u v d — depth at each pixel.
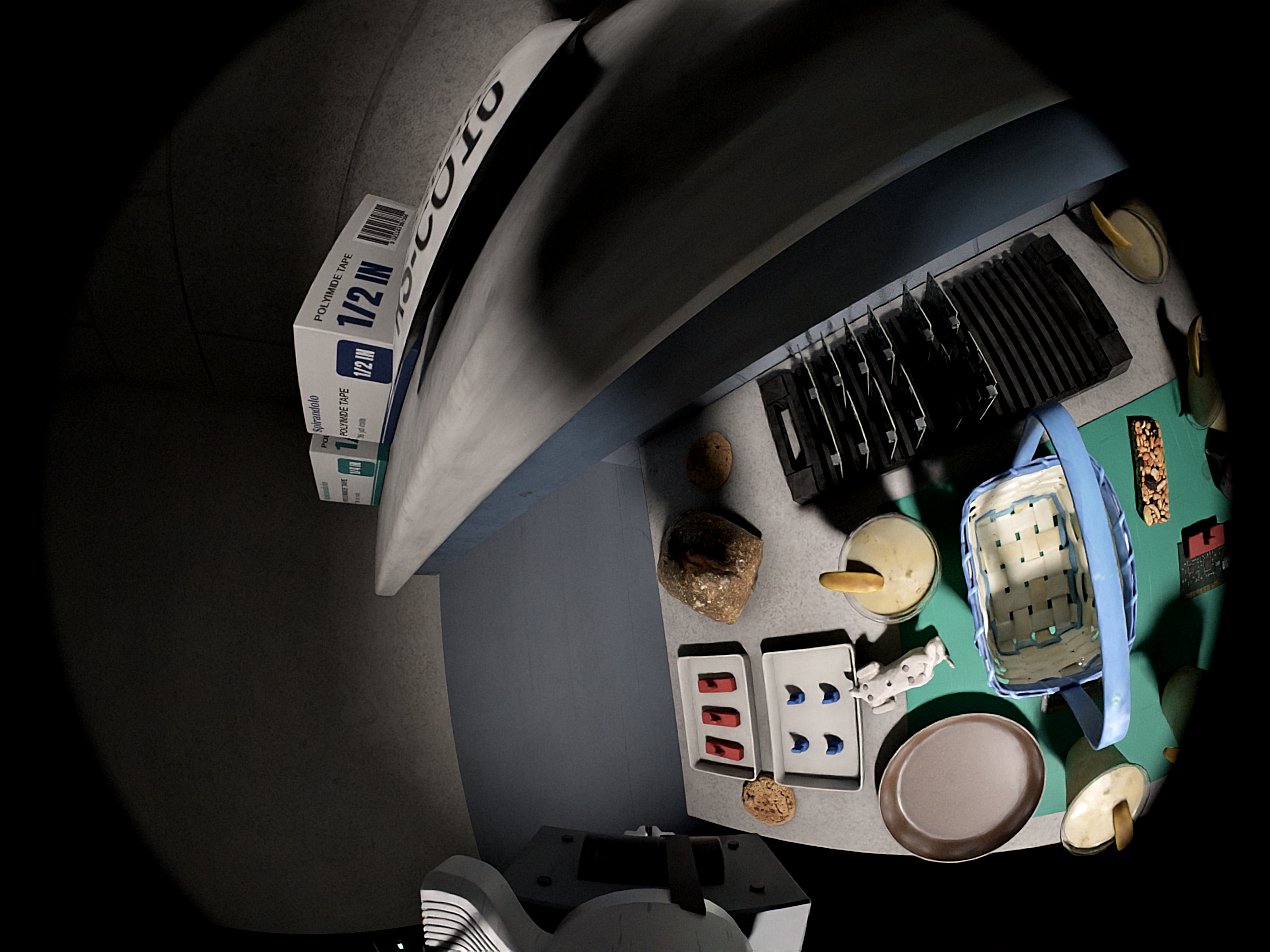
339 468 0.220
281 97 0.071
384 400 0.164
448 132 0.163
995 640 0.236
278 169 0.124
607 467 0.788
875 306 0.386
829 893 0.828
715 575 0.469
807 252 0.054
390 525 0.147
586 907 0.077
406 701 0.406
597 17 0.066
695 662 0.563
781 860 0.747
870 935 0.599
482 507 0.166
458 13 0.075
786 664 0.444
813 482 0.419
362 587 0.418
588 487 0.738
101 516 0.141
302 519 0.383
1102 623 0.076
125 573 0.165
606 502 0.756
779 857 0.746
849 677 0.374
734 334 0.076
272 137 0.096
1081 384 0.174
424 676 0.435
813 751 0.386
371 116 0.126
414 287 0.072
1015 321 0.231
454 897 0.059
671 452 0.661
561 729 0.537
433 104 0.137
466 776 0.414
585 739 0.556
